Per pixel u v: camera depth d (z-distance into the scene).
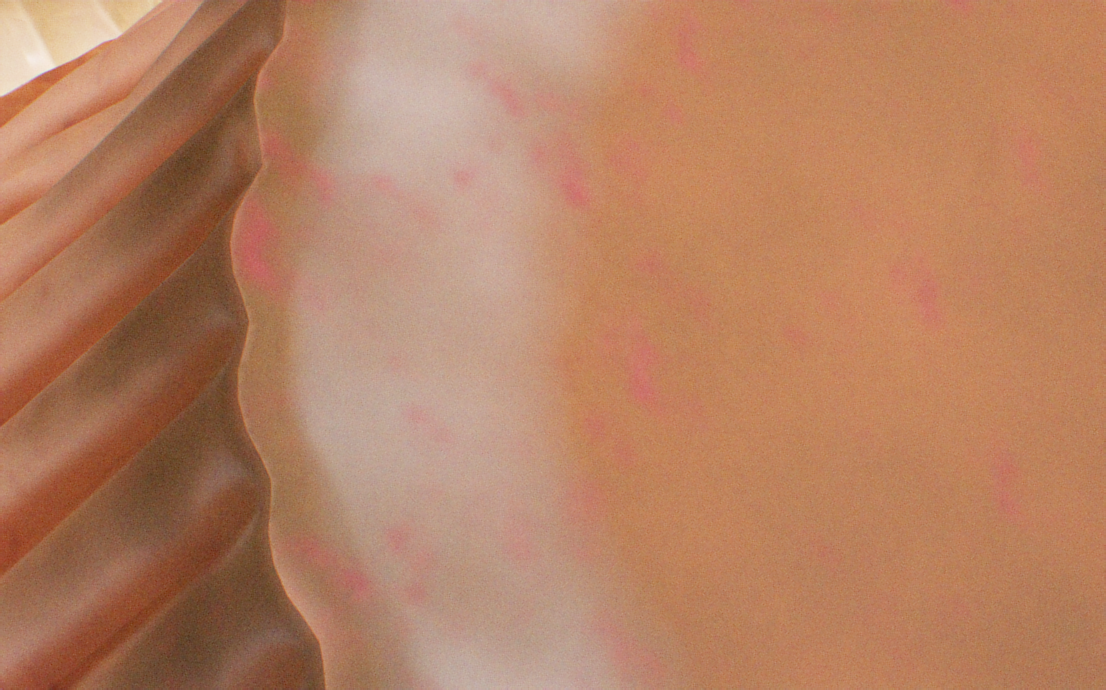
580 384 0.083
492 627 0.079
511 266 0.084
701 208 0.087
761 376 0.086
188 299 0.083
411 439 0.081
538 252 0.085
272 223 0.082
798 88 0.090
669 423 0.084
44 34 0.311
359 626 0.078
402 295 0.082
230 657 0.080
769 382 0.086
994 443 0.087
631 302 0.085
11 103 0.126
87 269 0.090
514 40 0.087
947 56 0.093
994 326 0.089
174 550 0.083
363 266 0.082
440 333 0.082
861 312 0.088
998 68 0.093
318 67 0.085
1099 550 0.087
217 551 0.082
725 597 0.082
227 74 0.088
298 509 0.079
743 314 0.086
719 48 0.090
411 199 0.084
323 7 0.086
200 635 0.081
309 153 0.084
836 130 0.090
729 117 0.089
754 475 0.084
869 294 0.088
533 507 0.081
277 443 0.079
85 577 0.086
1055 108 0.094
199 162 0.086
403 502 0.080
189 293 0.083
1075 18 0.095
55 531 0.088
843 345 0.087
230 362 0.081
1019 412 0.088
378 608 0.078
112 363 0.086
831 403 0.086
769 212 0.088
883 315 0.088
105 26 0.314
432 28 0.087
